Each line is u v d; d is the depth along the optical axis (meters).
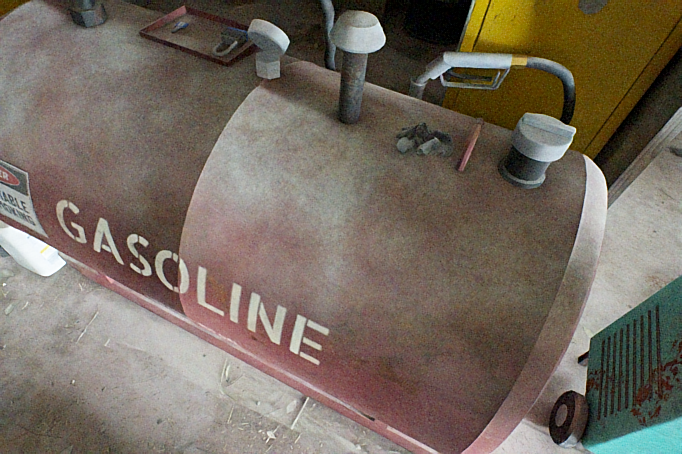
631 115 1.135
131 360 1.311
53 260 1.450
